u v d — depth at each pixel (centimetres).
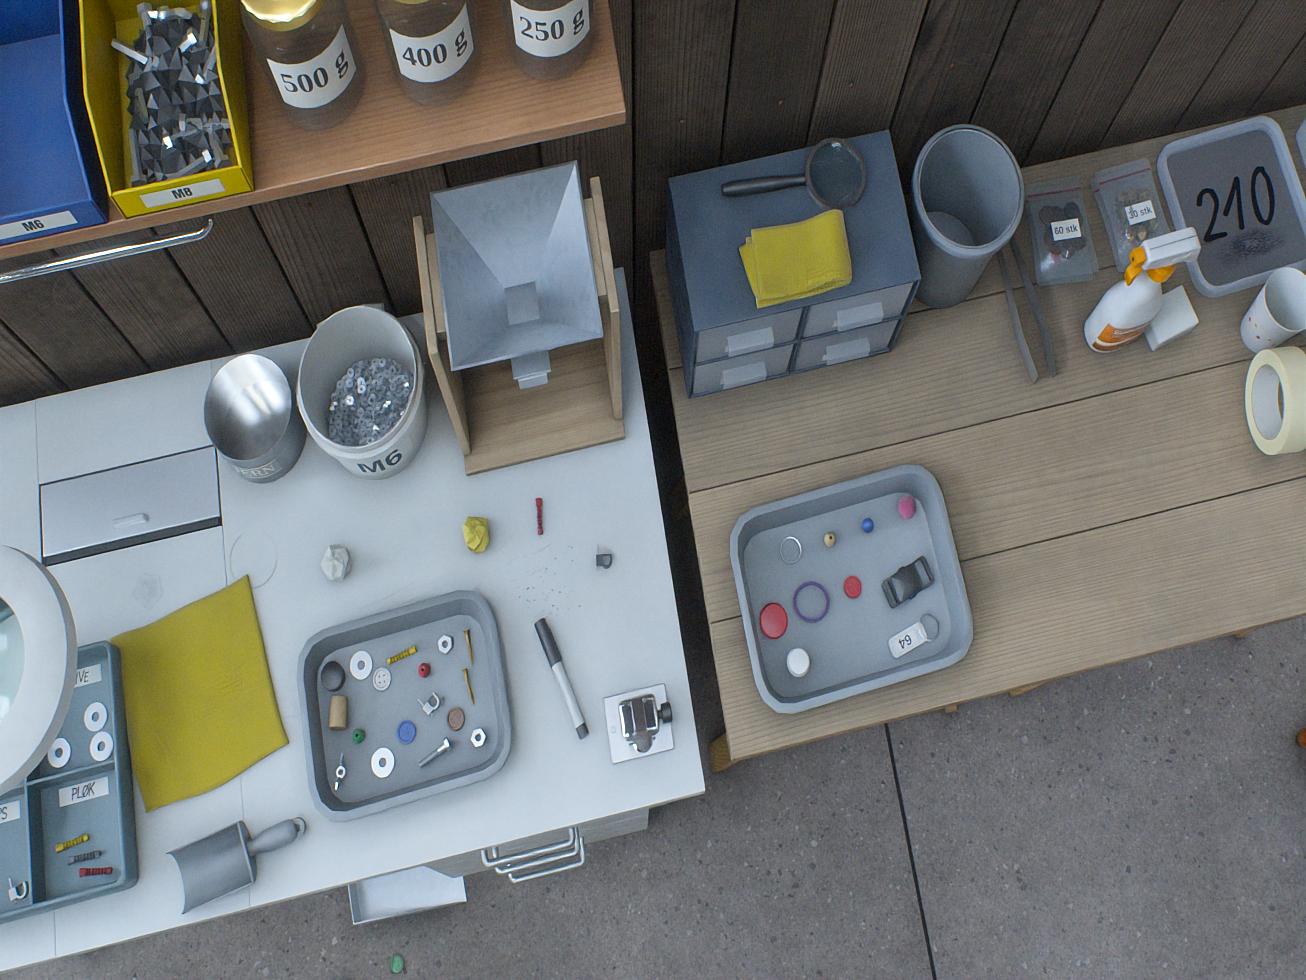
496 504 166.5
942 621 161.0
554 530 165.7
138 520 164.4
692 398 168.2
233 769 157.5
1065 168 176.8
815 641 160.2
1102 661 160.4
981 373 169.4
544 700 160.4
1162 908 227.1
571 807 157.3
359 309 159.3
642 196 163.9
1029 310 171.7
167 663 160.5
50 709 120.8
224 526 165.4
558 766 158.5
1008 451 166.9
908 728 234.2
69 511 165.6
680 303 160.7
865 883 227.5
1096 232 174.5
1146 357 170.2
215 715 159.1
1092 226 174.8
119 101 111.7
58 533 164.9
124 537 164.9
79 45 108.3
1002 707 235.3
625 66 139.0
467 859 198.1
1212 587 162.8
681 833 229.2
